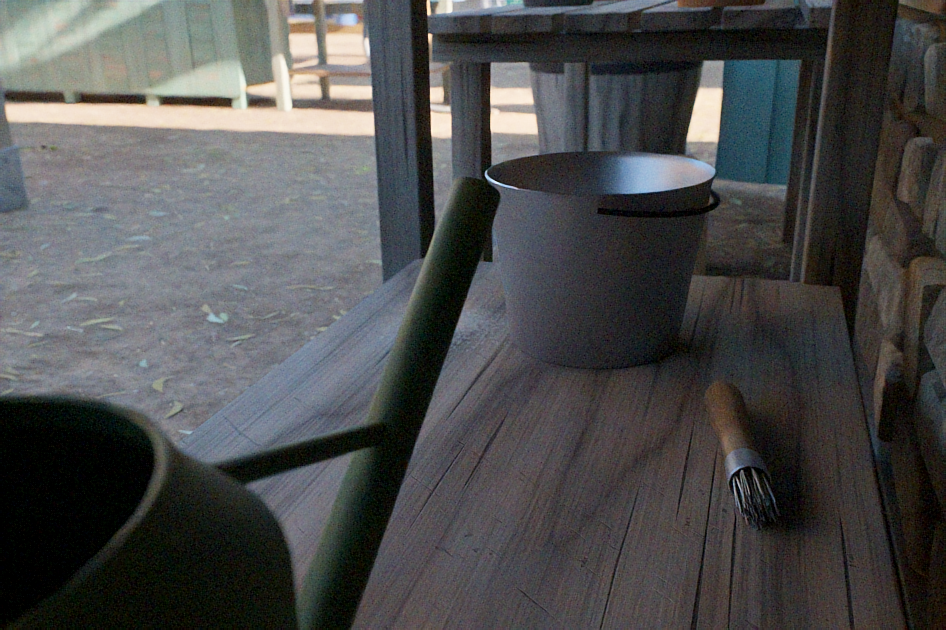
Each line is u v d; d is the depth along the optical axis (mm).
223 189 2775
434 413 786
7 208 2540
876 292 1300
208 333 1624
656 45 1252
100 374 1463
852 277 1075
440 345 403
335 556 367
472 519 630
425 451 722
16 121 4222
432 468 697
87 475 299
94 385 1423
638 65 2371
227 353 1534
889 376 1139
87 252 2139
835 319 981
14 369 1493
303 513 643
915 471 926
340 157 3268
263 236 2250
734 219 2302
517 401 805
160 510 207
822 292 1064
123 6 4546
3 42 4815
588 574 571
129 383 1427
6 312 1759
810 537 606
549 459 706
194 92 4581
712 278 1123
